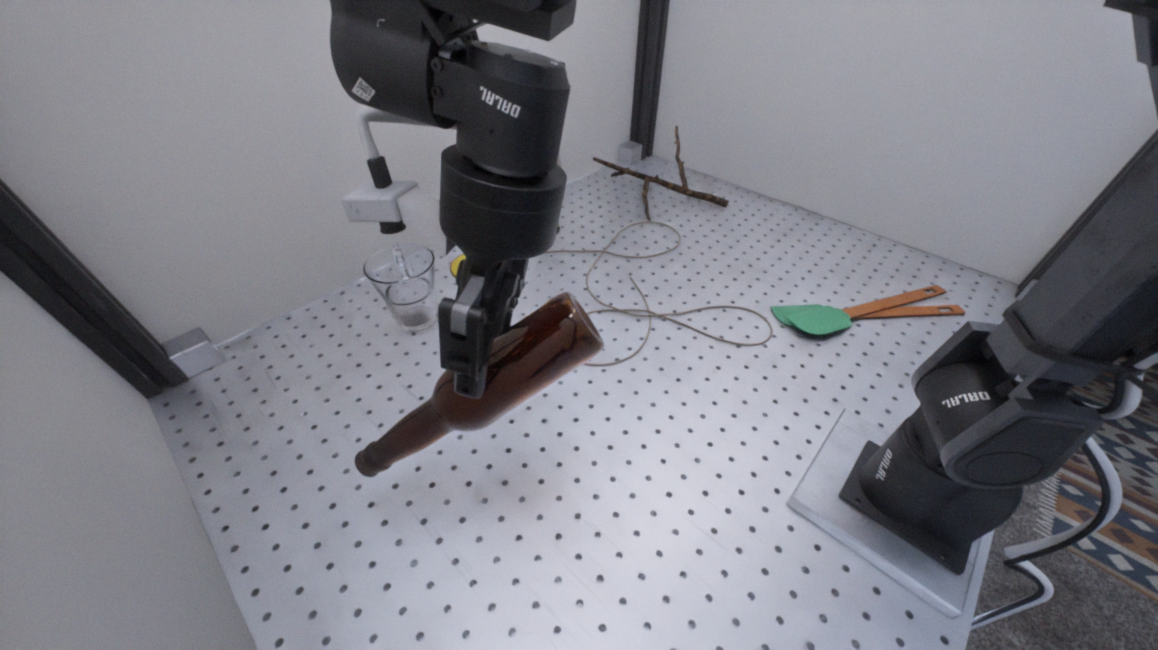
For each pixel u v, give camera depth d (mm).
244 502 412
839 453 439
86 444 306
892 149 689
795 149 787
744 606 355
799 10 680
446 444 459
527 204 244
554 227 274
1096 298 227
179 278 496
